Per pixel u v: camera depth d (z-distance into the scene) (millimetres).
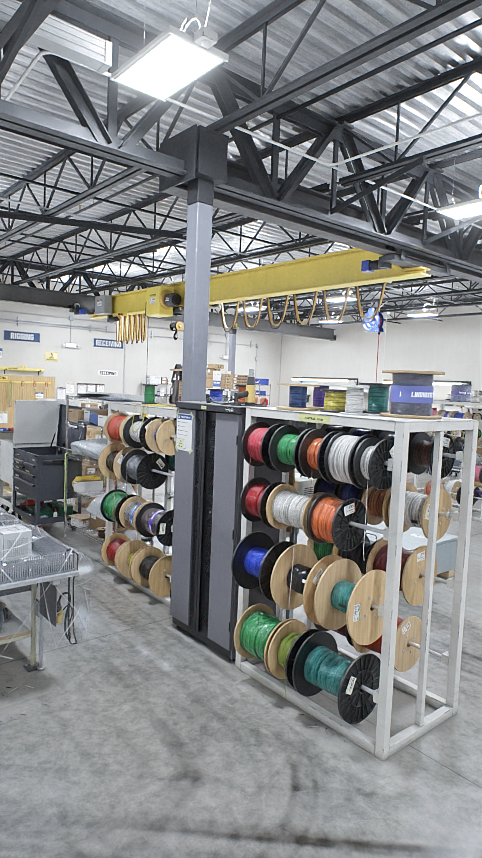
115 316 11733
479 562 6204
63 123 3549
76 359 15221
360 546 3682
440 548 5455
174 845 2264
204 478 3902
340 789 2618
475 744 2994
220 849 2254
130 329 11873
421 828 2405
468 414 8460
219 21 3810
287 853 2248
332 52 4086
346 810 2490
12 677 3465
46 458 6439
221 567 3762
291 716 3178
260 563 3410
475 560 6271
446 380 15166
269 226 8652
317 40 3976
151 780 2626
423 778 2715
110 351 15828
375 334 16886
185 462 4059
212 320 14781
